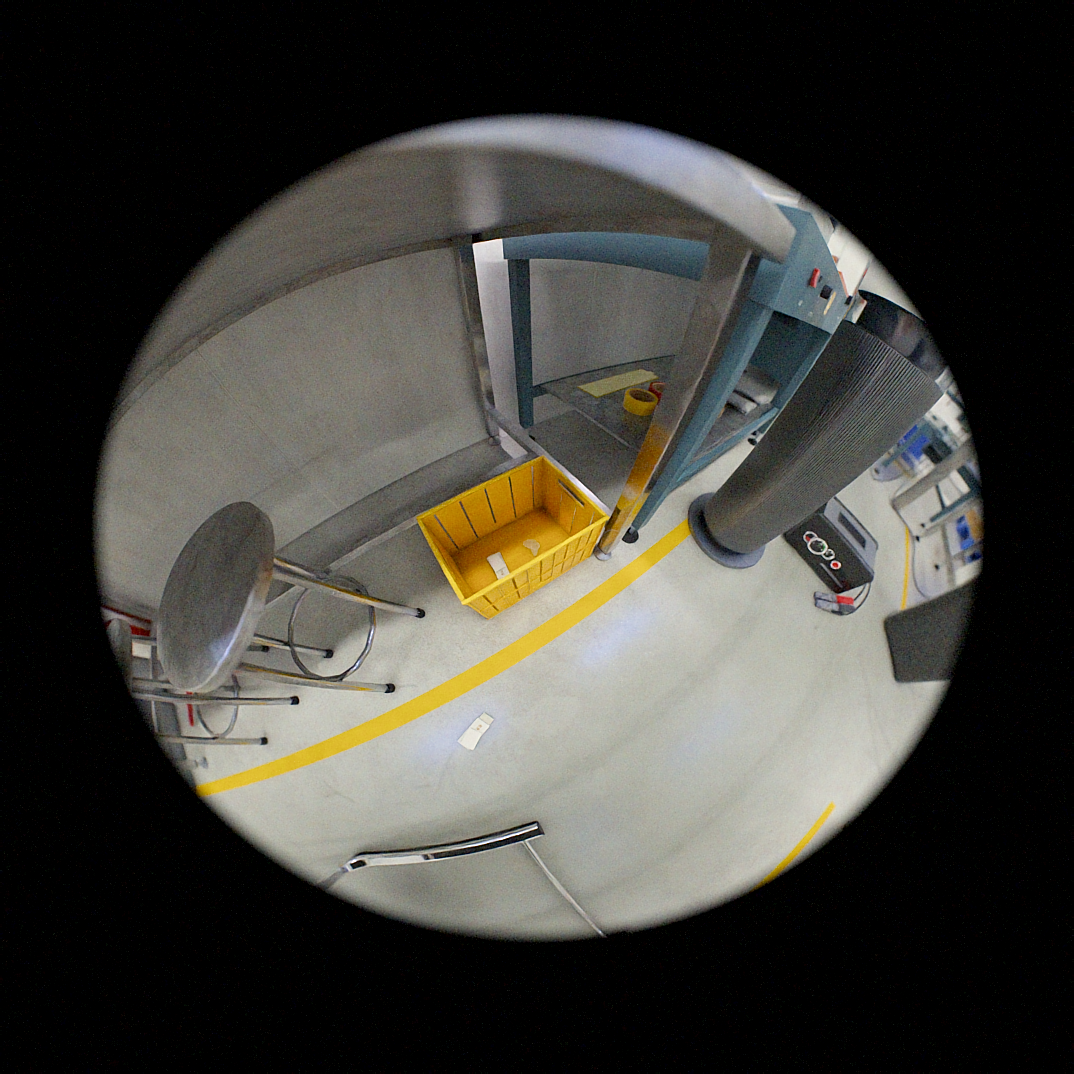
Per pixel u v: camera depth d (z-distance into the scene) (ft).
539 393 2.651
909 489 2.311
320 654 1.660
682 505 2.660
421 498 2.742
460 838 1.036
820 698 1.411
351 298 1.201
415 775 1.327
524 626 2.024
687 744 1.432
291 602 2.052
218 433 1.182
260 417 1.390
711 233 0.399
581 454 3.073
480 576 2.237
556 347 2.658
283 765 1.143
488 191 0.317
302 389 1.497
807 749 1.164
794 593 2.041
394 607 1.665
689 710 1.587
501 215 0.622
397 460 2.708
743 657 1.771
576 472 2.911
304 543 2.439
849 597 1.751
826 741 1.146
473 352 2.068
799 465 1.236
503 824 1.134
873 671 1.382
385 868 0.747
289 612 1.993
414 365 1.981
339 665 1.771
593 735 1.545
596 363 3.192
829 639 1.715
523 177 0.241
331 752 1.328
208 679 0.405
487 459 3.043
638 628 1.989
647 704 1.650
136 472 0.692
